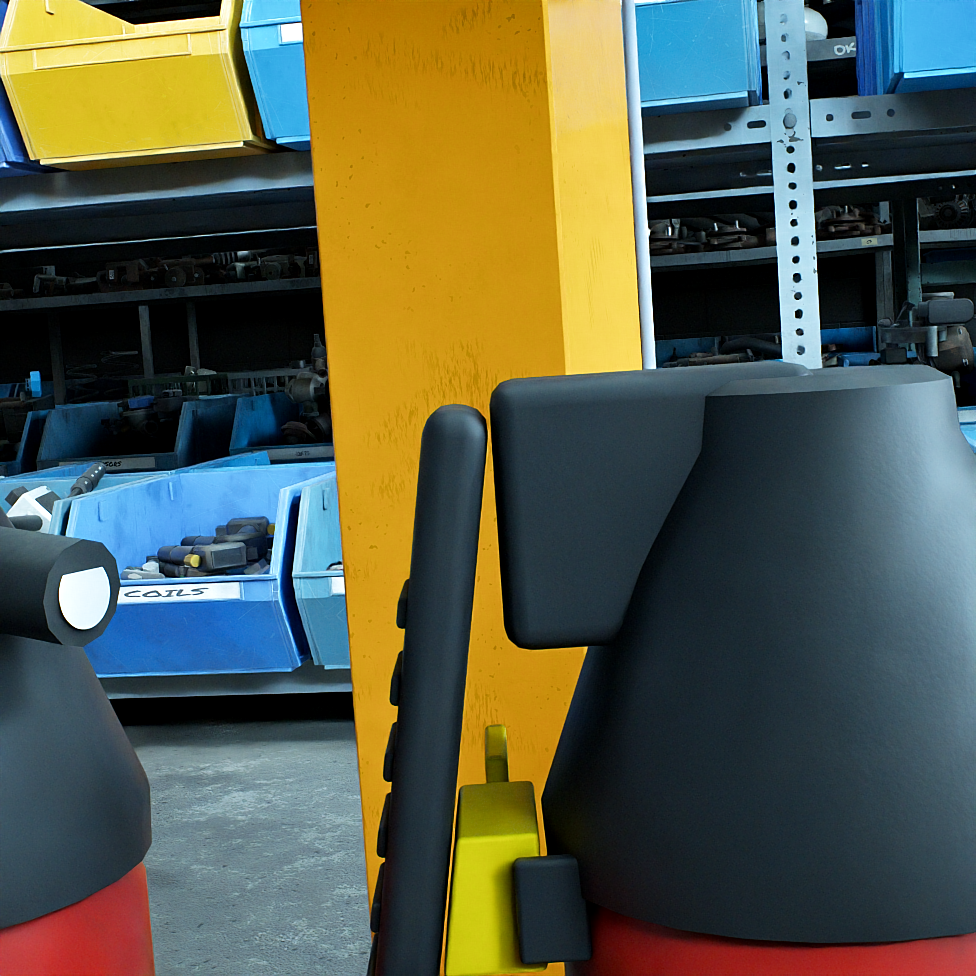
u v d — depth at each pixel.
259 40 1.724
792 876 0.230
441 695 0.257
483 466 0.257
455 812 0.669
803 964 0.234
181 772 1.858
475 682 0.660
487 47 0.630
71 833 0.269
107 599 0.267
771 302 7.799
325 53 0.653
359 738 0.681
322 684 1.929
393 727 0.279
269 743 1.967
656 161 2.100
